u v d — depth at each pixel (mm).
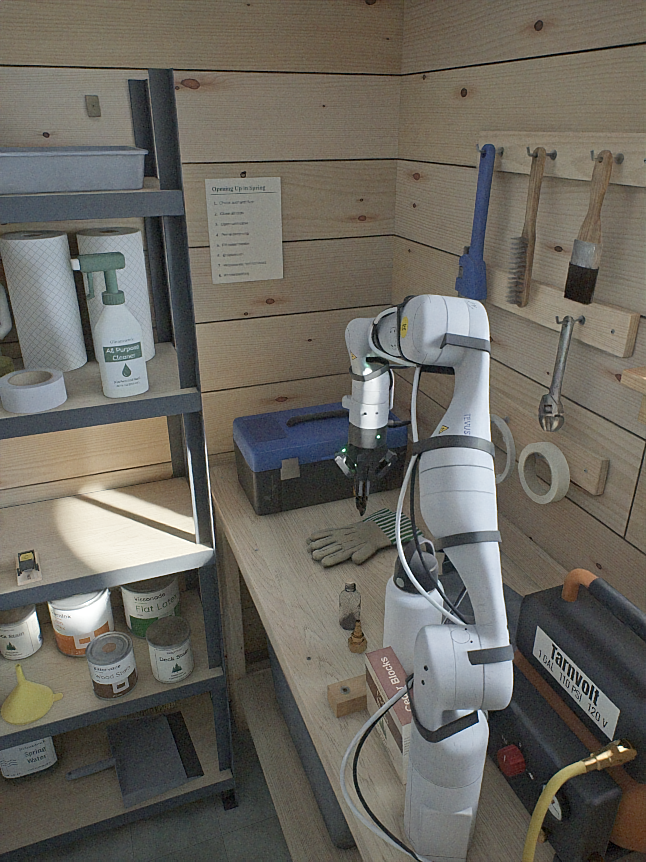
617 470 1093
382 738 981
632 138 937
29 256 1293
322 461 1543
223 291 1614
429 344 826
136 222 1479
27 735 1487
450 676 701
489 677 700
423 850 819
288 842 1525
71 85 1331
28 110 1322
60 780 1782
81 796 1740
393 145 1619
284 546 1441
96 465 1677
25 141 1342
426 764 767
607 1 967
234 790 1829
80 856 1716
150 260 1514
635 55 936
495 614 726
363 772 941
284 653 1151
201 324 1627
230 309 1638
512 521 1405
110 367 1247
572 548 1232
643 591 1079
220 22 1381
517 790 866
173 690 1588
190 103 1422
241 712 2036
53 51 1298
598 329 1056
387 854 835
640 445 1038
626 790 767
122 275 1366
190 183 1487
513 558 1387
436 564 982
